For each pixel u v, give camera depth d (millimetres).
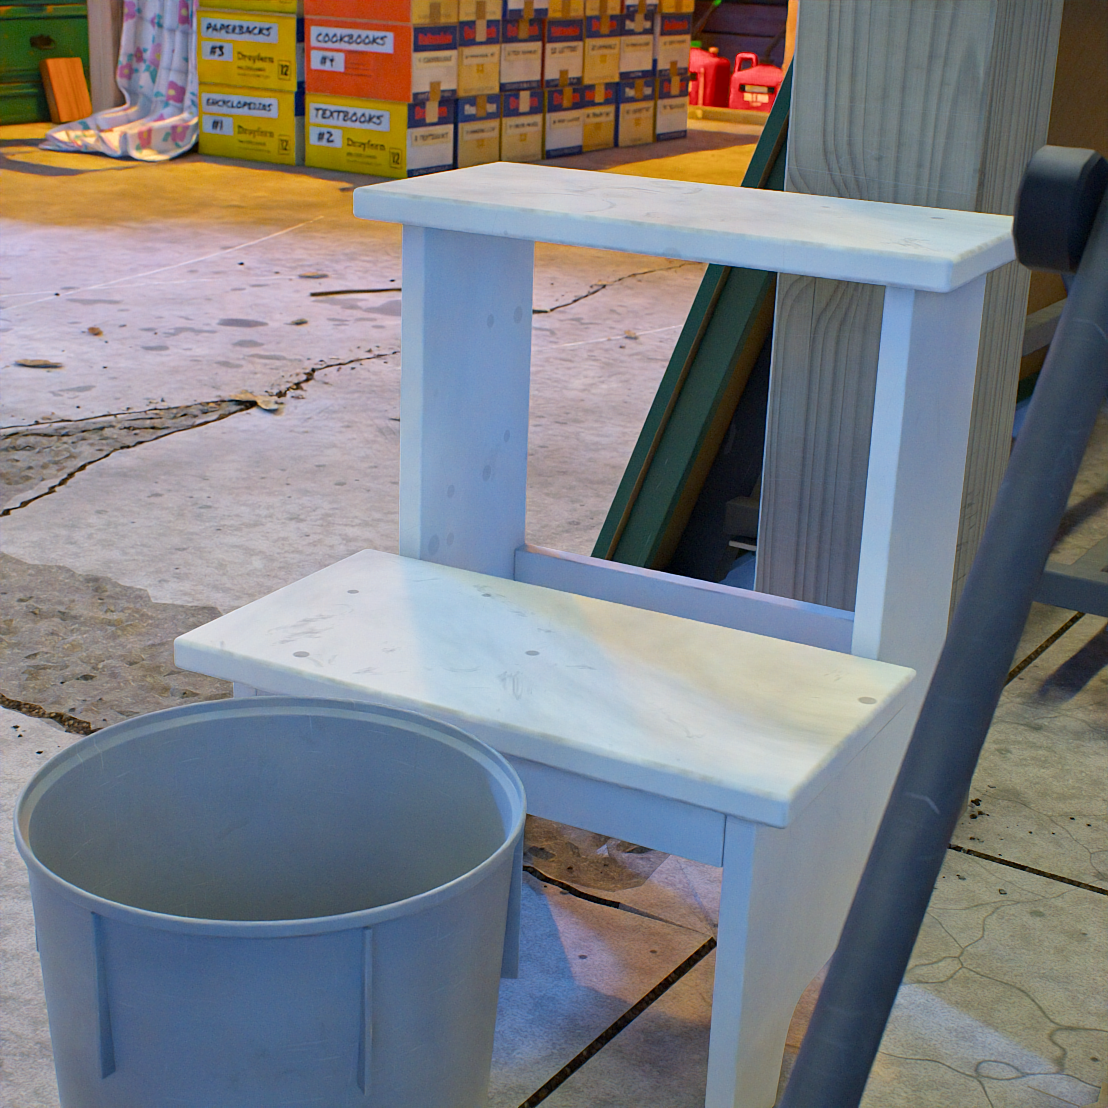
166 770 987
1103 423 2736
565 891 1363
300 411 2632
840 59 1269
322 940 794
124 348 2959
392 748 998
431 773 988
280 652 1119
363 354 2981
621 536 1766
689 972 1268
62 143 5215
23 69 5730
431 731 986
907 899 569
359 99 4923
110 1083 840
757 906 1028
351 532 2132
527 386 1383
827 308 1320
